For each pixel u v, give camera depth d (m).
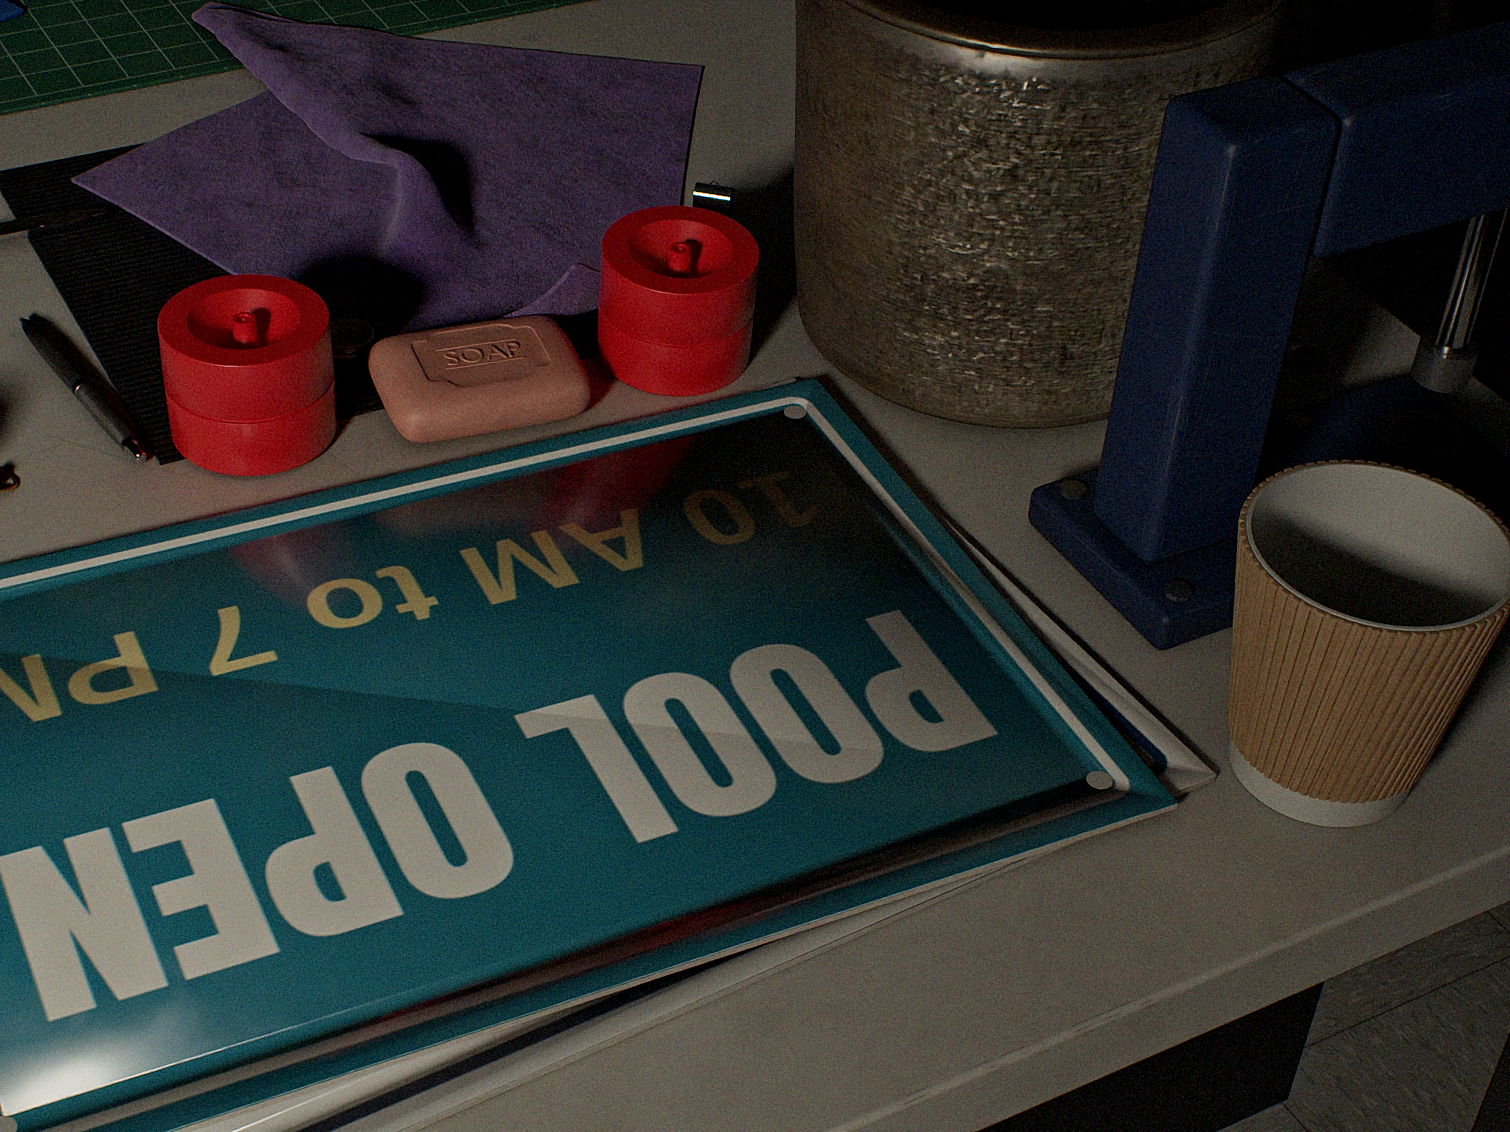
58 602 0.951
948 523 1.033
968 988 0.834
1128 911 0.867
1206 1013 0.860
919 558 1.007
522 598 0.970
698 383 1.099
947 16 0.970
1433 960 2.081
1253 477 0.987
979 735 0.923
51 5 1.360
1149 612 0.975
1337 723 0.863
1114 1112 1.088
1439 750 0.945
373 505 1.012
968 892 0.869
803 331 1.151
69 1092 0.766
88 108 1.277
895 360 1.082
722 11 1.413
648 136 1.286
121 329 1.113
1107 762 0.916
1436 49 0.933
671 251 1.087
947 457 1.078
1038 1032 0.820
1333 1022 2.019
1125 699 0.951
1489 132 0.930
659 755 0.904
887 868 0.865
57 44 1.324
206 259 1.164
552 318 1.117
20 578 0.961
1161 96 0.981
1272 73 3.169
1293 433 1.074
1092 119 0.979
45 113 1.270
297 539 0.991
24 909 0.825
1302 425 1.076
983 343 1.056
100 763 0.882
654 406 1.095
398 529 1.000
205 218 1.189
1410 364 1.161
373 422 1.072
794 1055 0.806
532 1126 0.776
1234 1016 0.872
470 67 1.332
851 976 0.835
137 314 1.123
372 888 0.842
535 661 0.941
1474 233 0.995
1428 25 3.302
